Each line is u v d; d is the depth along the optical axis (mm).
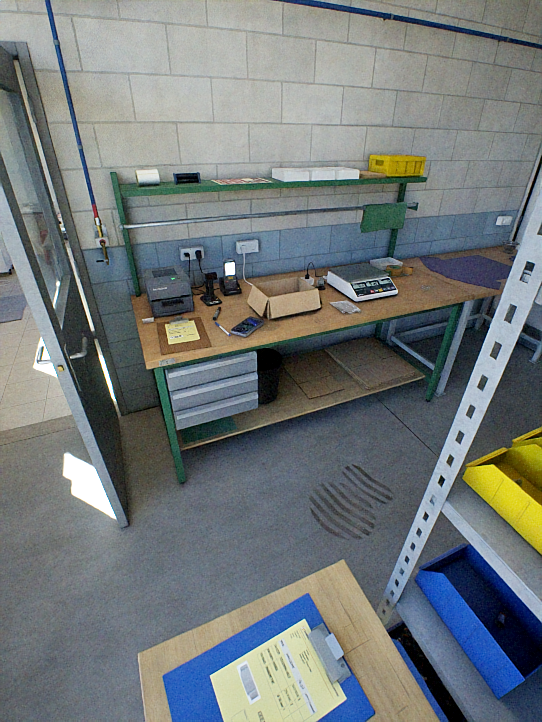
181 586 1594
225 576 1634
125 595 1555
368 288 2102
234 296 2138
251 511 1922
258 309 1892
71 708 1225
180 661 664
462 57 2213
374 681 641
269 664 660
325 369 2708
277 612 737
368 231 2370
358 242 2623
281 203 2236
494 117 2542
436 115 2351
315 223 2403
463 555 850
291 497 1999
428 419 2550
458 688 645
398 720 594
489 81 2376
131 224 1785
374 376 2586
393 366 2698
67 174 1716
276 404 2371
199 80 1737
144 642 1408
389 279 2181
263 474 2131
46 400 2676
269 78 1855
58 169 1682
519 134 2715
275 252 2393
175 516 1889
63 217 1791
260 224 2251
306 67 1897
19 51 1418
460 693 639
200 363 1682
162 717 595
